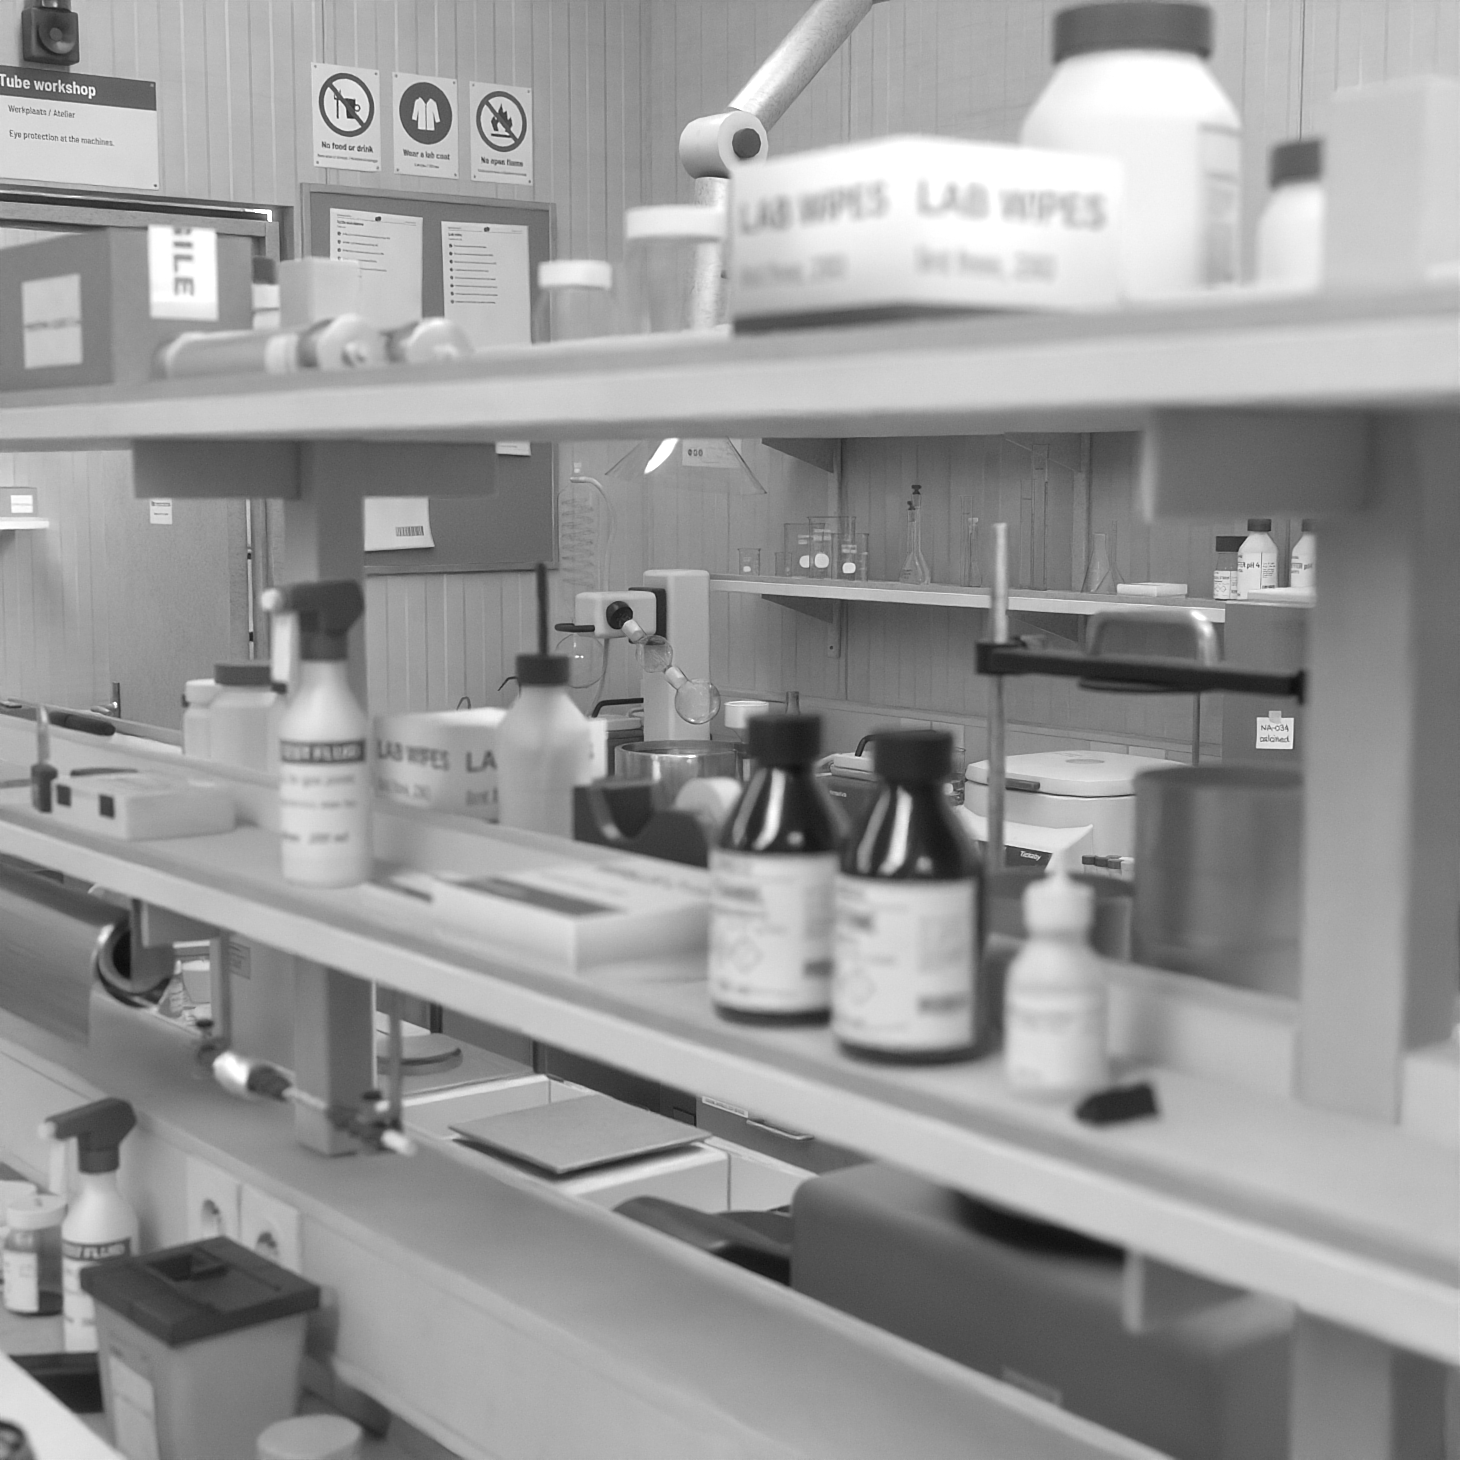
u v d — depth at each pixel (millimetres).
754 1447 1185
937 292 937
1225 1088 980
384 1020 2840
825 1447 1167
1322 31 3683
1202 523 3940
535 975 1157
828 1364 1275
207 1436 1486
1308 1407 966
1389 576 906
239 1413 1499
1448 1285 738
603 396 1075
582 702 5154
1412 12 3551
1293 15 3726
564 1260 1443
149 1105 1800
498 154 4908
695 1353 1291
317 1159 1657
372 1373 1511
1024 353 857
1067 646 4210
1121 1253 1438
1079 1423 1195
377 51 4724
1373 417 908
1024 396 859
